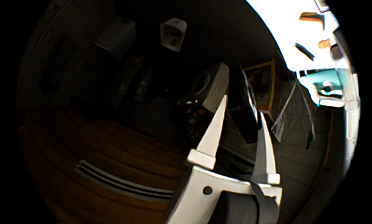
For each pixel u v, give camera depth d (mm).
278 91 1151
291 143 705
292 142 698
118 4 840
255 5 137
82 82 1354
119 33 1210
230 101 126
